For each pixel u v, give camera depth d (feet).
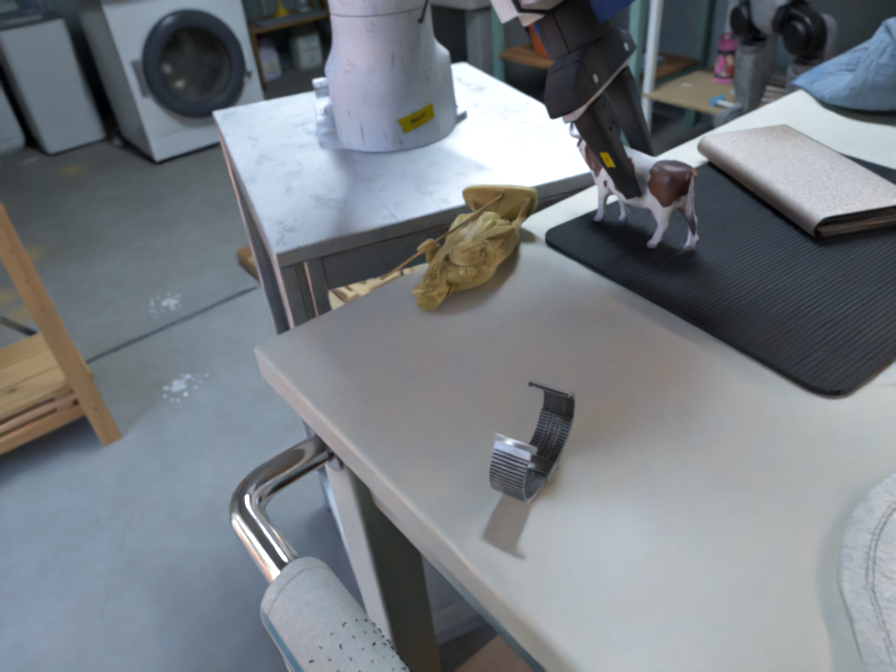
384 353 1.462
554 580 0.990
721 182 1.985
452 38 12.342
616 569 0.997
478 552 1.039
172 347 6.352
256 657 3.826
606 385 1.326
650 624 0.924
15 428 4.933
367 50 2.303
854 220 1.687
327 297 2.061
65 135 10.984
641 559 1.007
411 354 1.452
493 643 2.205
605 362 1.383
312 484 4.853
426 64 2.399
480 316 1.547
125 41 9.144
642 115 1.711
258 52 12.718
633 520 1.065
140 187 9.601
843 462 1.126
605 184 1.735
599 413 1.265
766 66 6.374
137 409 5.662
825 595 0.937
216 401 5.672
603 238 1.765
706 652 0.886
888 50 2.263
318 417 1.329
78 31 11.650
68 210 9.145
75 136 11.087
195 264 7.628
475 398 1.324
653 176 1.595
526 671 2.122
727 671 0.864
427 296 1.532
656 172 1.587
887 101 2.277
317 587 1.123
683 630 0.913
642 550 1.020
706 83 8.431
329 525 4.547
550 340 1.456
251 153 2.570
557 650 0.909
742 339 1.386
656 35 7.861
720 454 1.161
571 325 1.494
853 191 1.739
